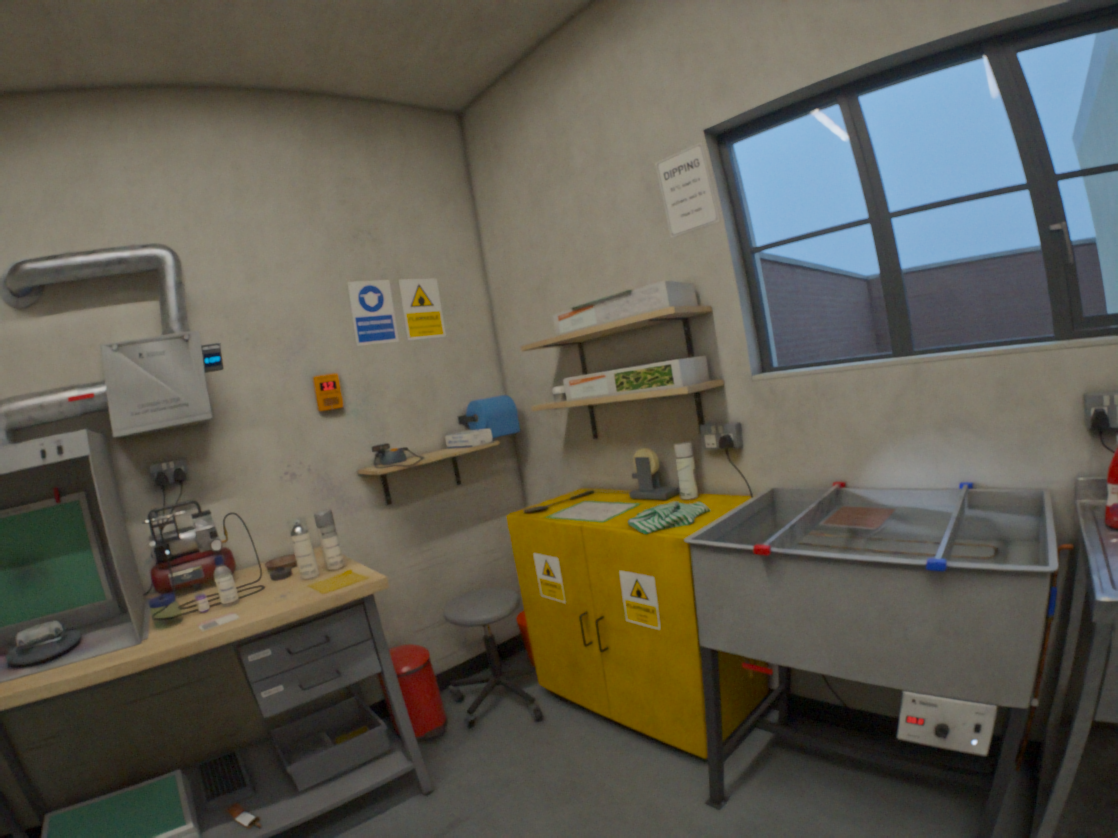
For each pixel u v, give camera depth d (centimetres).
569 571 191.2
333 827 150.1
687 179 171.1
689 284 174.8
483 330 269.0
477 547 261.4
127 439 161.8
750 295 172.9
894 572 92.9
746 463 177.3
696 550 132.4
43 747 125.7
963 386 117.9
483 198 260.4
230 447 188.0
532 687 235.8
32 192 132.7
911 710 91.3
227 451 187.2
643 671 170.6
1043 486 103.5
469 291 264.1
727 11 141.1
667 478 205.8
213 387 184.2
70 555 131.7
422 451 244.2
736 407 176.5
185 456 176.2
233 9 136.9
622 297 178.0
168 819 121.6
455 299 258.6
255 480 194.0
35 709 126.8
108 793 138.9
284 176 201.9
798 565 110.3
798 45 128.1
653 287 167.3
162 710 160.3
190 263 177.5
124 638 120.2
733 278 167.3
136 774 148.3
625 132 186.2
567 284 227.2
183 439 176.0
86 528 136.1
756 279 170.1
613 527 172.3
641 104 177.4
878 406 138.3
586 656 193.2
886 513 129.4
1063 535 99.7
